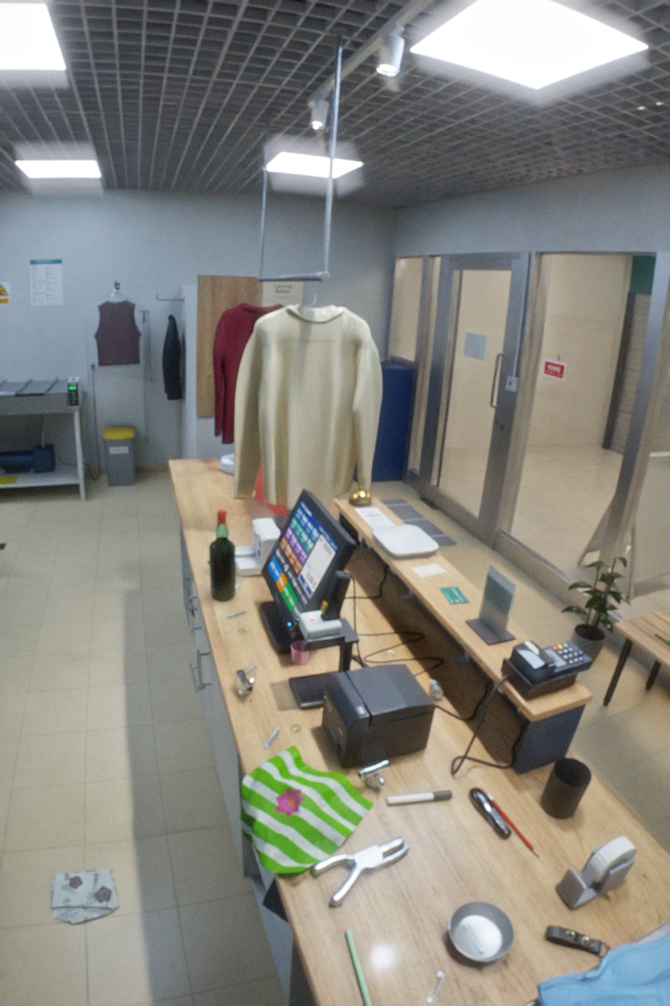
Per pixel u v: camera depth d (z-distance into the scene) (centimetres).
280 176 400.3
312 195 480.7
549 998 50.5
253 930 142.9
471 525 445.9
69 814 176.0
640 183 253.1
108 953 129.3
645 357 268.5
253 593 169.6
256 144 307.8
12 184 394.8
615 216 274.0
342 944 69.5
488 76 180.3
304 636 120.6
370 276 547.7
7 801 175.9
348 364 203.9
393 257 544.4
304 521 151.3
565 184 307.0
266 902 119.9
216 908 149.0
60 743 208.8
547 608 339.4
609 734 230.1
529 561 378.8
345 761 104.0
